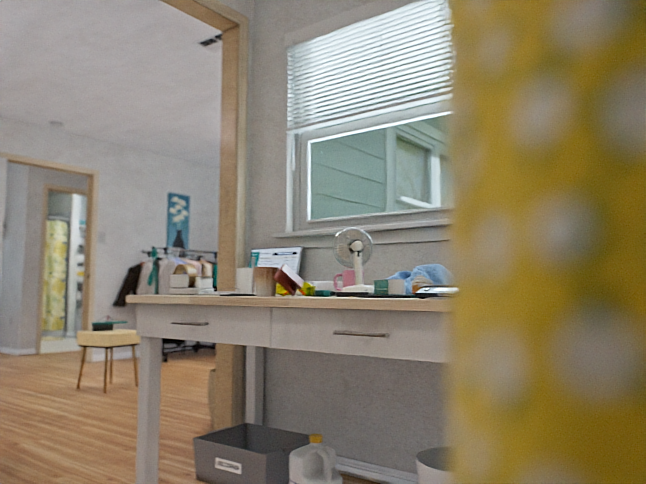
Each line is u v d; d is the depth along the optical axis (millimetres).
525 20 150
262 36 2782
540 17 146
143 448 2073
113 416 3326
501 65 157
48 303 8653
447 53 230
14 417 3294
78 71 4108
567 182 131
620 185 123
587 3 134
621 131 124
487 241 155
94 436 2873
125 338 4204
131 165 6303
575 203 129
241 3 2774
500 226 148
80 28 3431
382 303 1421
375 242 2265
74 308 8994
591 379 121
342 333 1474
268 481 2017
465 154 182
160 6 3162
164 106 4889
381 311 1455
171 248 6009
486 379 149
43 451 2605
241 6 2773
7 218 6789
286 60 2667
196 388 4273
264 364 2614
